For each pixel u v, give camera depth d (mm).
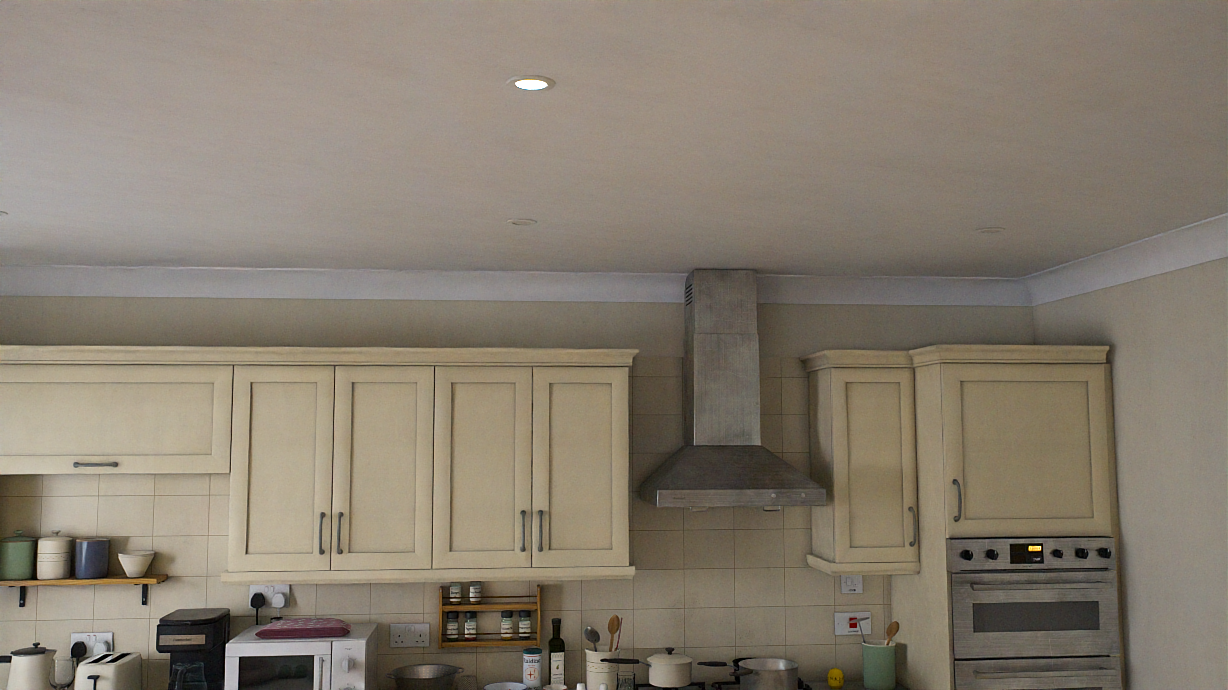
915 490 3973
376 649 3914
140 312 4060
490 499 3820
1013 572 3738
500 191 2791
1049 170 2587
